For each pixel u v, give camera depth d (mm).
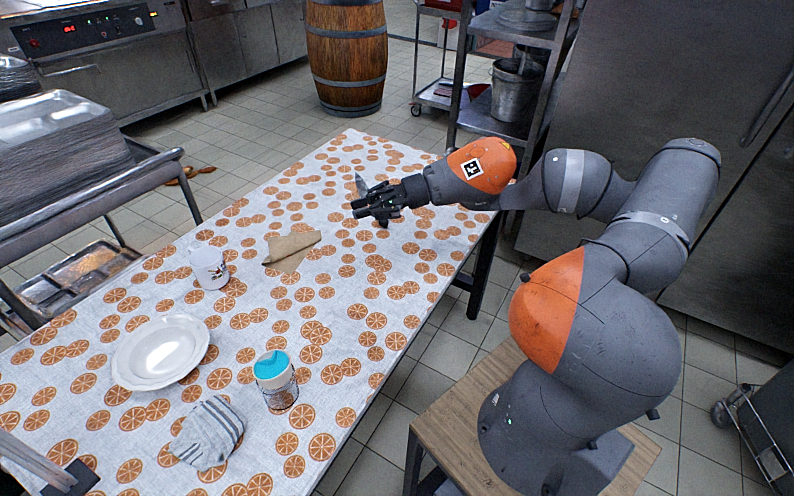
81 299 1403
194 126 3194
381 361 847
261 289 982
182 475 673
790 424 1242
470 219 1219
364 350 865
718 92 1272
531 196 870
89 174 1051
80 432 718
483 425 839
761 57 1175
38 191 967
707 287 1653
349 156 1470
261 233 1135
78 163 1018
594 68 1406
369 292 988
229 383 798
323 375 818
